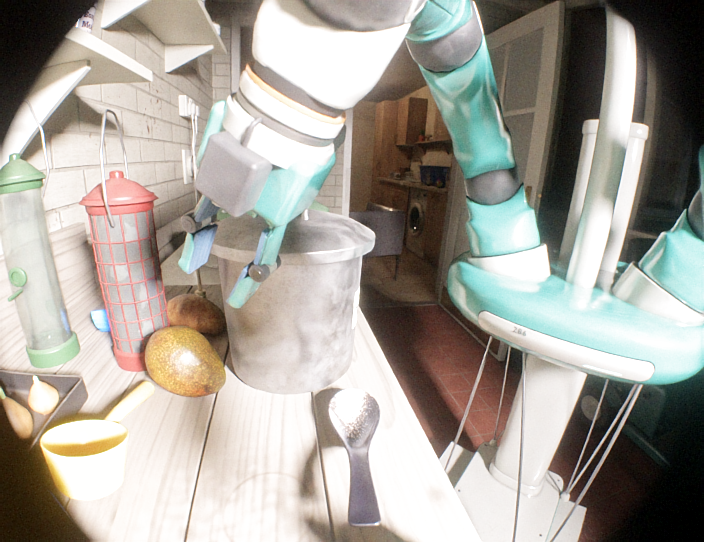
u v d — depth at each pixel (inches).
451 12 10.23
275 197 7.48
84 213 25.54
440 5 7.50
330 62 5.98
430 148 195.98
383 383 15.97
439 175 153.00
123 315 14.58
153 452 11.17
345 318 14.84
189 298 19.05
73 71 14.42
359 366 17.22
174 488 9.90
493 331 21.85
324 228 13.23
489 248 23.84
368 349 18.83
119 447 9.05
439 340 87.77
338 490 10.41
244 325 13.80
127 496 9.31
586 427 57.37
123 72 18.10
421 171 163.97
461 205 94.23
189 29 37.23
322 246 12.27
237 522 9.06
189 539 8.34
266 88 6.12
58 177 21.69
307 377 14.55
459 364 77.38
